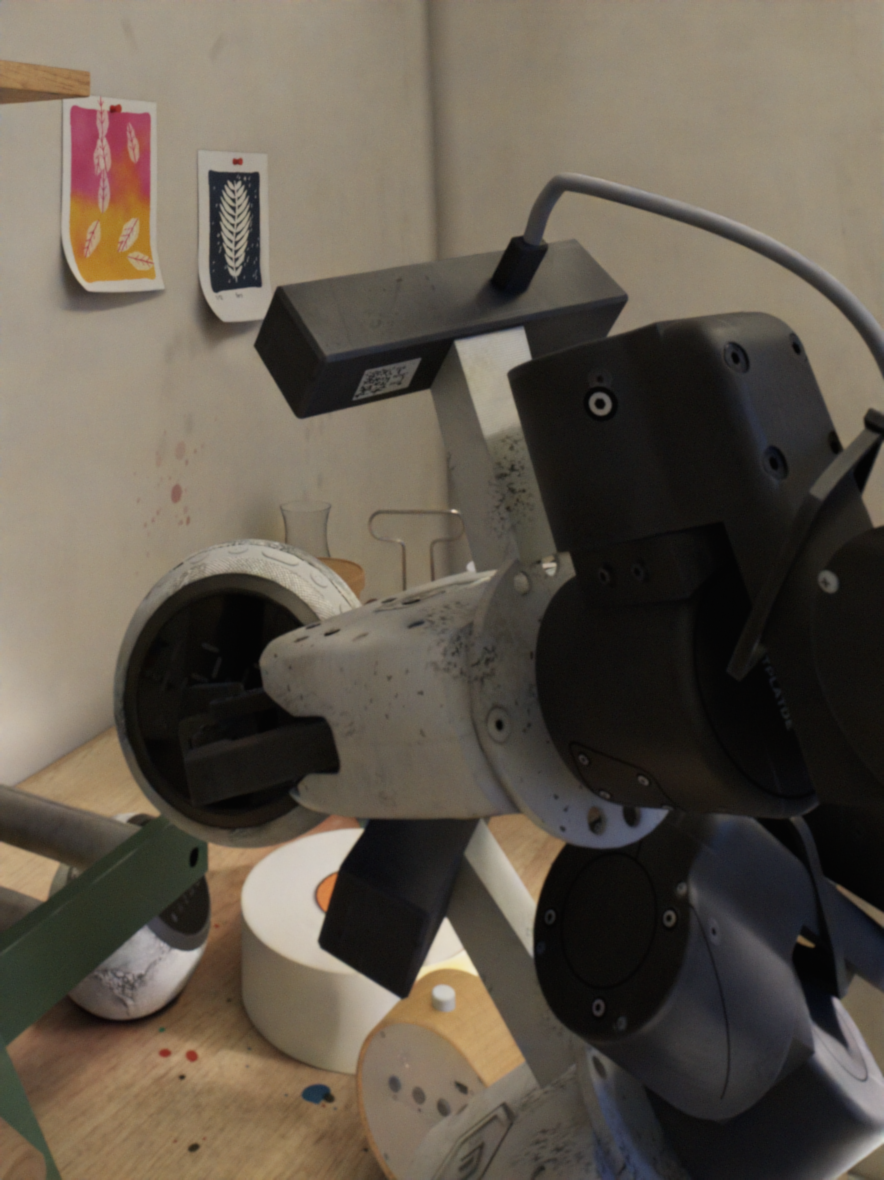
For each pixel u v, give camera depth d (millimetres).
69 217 1144
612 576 290
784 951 340
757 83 1679
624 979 324
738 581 283
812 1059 334
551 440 297
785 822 356
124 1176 601
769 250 323
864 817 360
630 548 287
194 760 341
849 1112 329
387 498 1664
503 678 310
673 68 1741
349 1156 610
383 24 1800
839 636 234
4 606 1025
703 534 277
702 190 1700
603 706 281
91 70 1194
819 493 255
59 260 1127
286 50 1538
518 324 359
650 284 1722
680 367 280
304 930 716
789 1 1670
